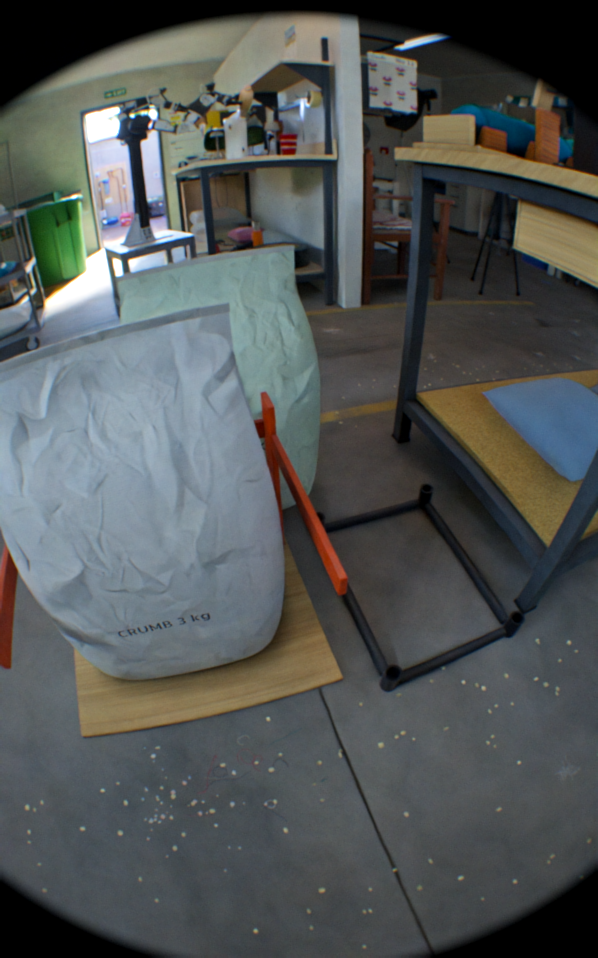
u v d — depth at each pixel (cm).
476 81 322.4
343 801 61.5
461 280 274.7
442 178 70.3
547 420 93.0
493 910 40.2
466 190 400.8
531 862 46.0
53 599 54.2
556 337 203.6
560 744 63.1
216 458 52.9
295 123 192.7
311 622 88.1
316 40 125.6
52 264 325.7
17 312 198.5
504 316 221.4
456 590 93.2
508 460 98.2
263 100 191.7
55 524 48.3
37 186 361.4
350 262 202.9
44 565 50.4
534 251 60.6
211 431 52.3
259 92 186.0
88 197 401.1
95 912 41.3
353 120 146.2
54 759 64.8
